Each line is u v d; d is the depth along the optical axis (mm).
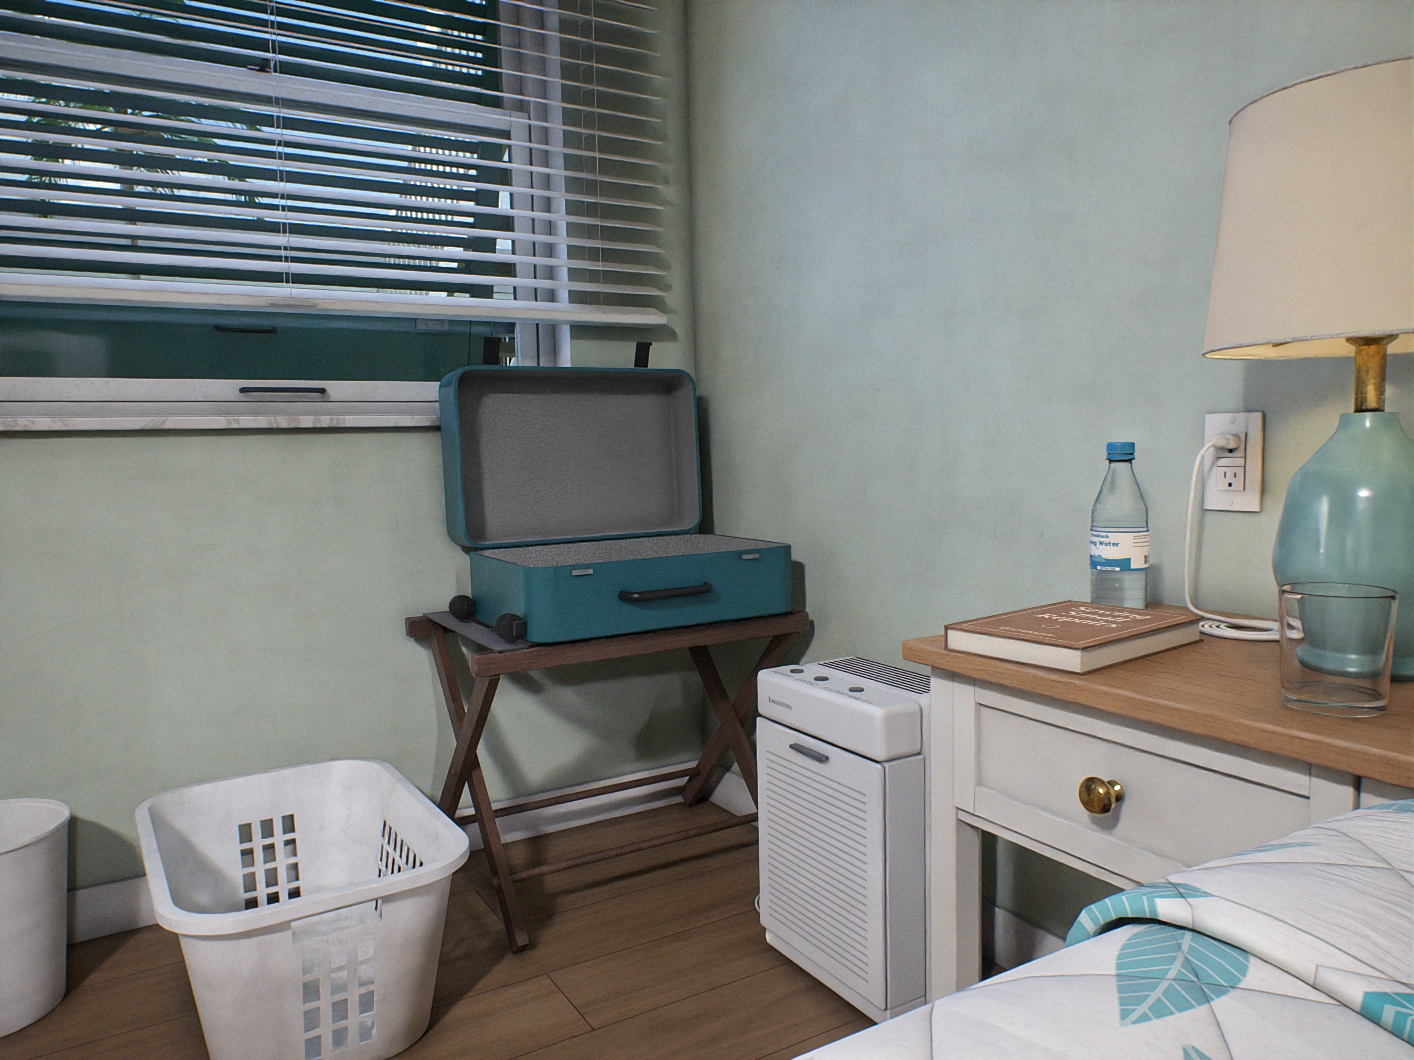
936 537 1628
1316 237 811
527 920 1742
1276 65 1119
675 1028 1410
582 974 1560
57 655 1665
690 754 2310
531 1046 1376
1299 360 1118
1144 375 1285
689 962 1589
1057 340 1398
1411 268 774
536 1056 1353
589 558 1974
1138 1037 334
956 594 1597
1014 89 1433
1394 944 375
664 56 2163
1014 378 1468
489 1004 1482
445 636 1999
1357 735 712
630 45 2121
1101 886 1394
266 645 1830
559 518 2052
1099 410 1346
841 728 1401
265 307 1728
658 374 2093
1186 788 841
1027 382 1448
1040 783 976
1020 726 993
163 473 1727
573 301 2092
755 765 1985
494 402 1979
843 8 1739
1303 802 758
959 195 1537
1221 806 815
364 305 1806
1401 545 844
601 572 1624
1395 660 871
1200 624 1109
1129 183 1286
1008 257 1463
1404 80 775
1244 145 879
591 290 2031
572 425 2064
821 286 1842
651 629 1679
